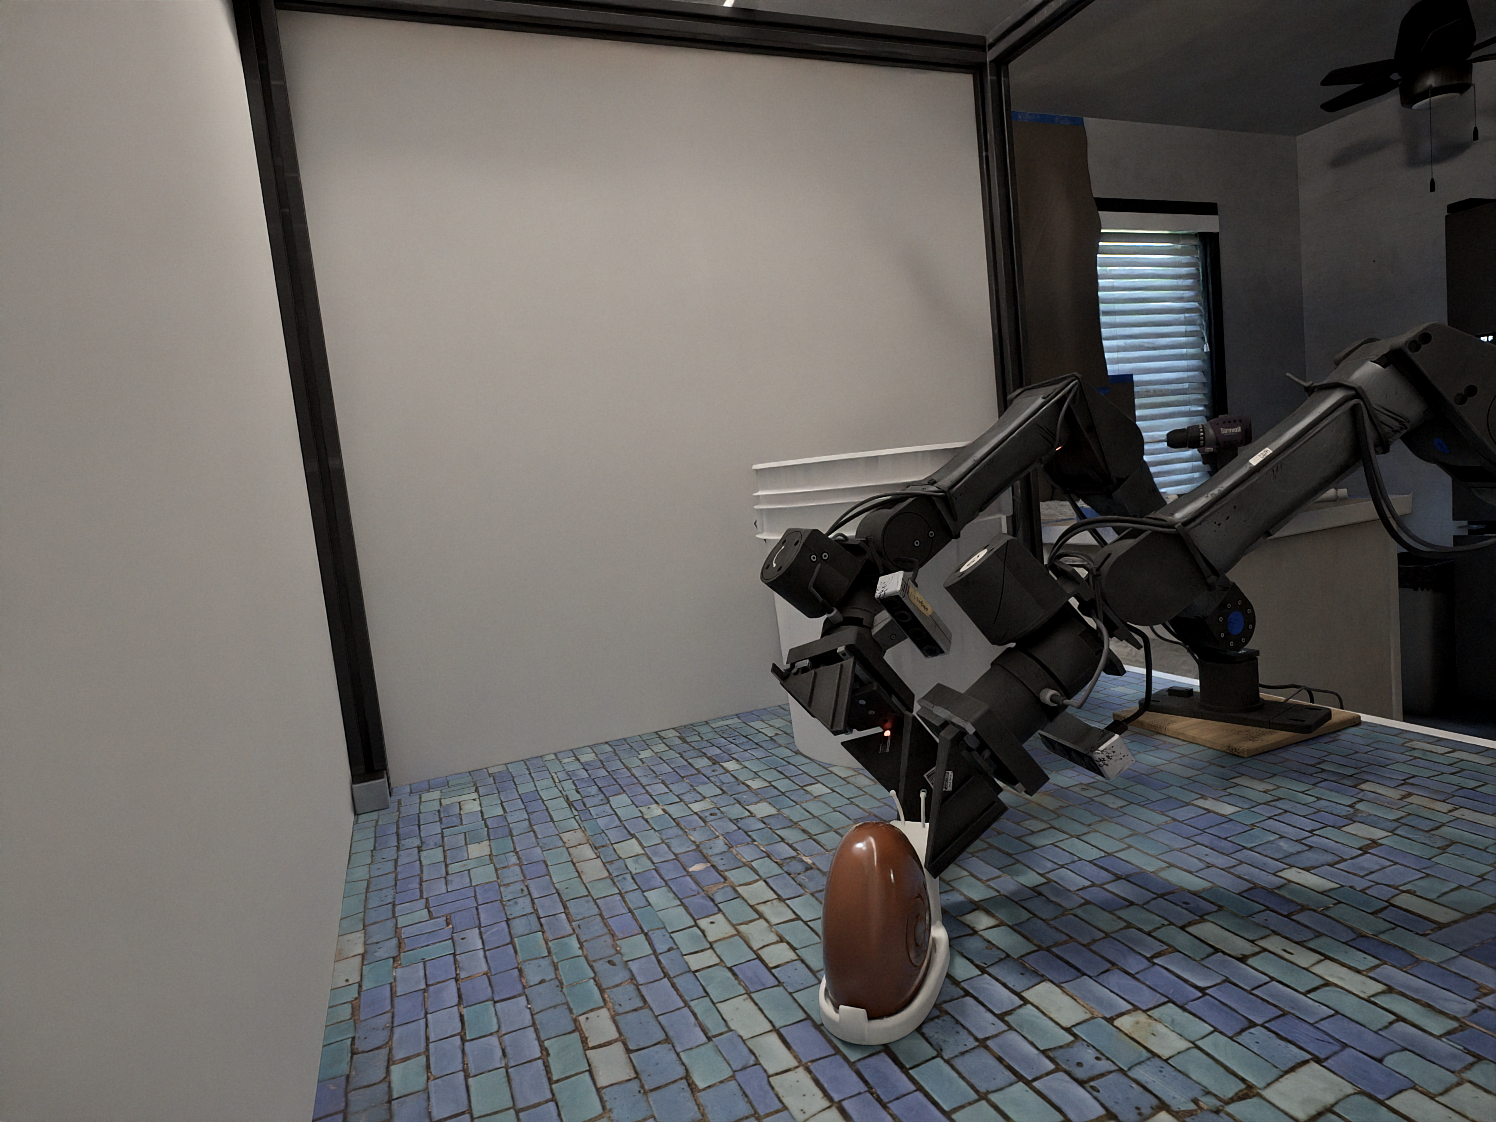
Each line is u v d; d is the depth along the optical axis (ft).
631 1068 1.692
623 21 3.659
